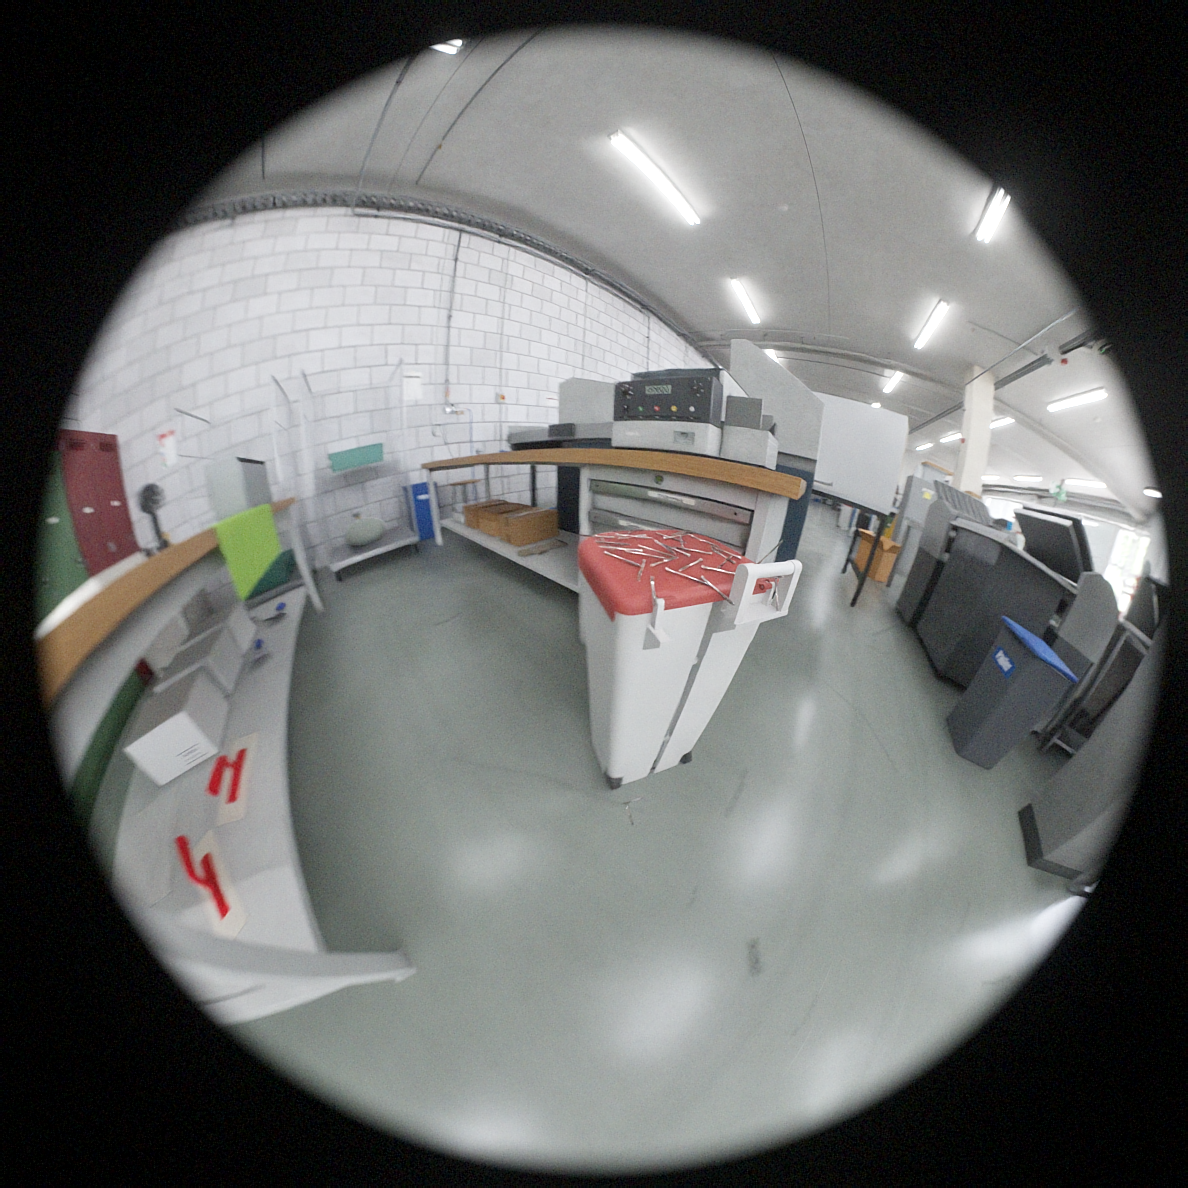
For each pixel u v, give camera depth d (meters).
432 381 1.979
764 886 0.355
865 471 1.164
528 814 0.549
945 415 2.413
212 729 0.225
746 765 0.664
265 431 0.949
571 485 1.905
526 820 0.534
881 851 0.310
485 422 2.656
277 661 0.569
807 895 0.300
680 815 0.555
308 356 0.938
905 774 0.476
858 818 0.425
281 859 0.146
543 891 0.384
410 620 1.228
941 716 0.610
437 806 0.520
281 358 0.746
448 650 1.065
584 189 0.848
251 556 0.368
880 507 1.171
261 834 0.156
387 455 1.924
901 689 0.815
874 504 1.196
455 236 1.086
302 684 0.736
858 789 0.502
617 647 0.370
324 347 1.006
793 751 0.679
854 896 0.245
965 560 0.699
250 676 0.469
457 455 2.585
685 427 0.696
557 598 1.481
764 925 0.271
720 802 0.575
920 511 1.906
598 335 3.113
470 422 2.524
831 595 1.673
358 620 1.184
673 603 0.321
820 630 1.273
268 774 0.269
